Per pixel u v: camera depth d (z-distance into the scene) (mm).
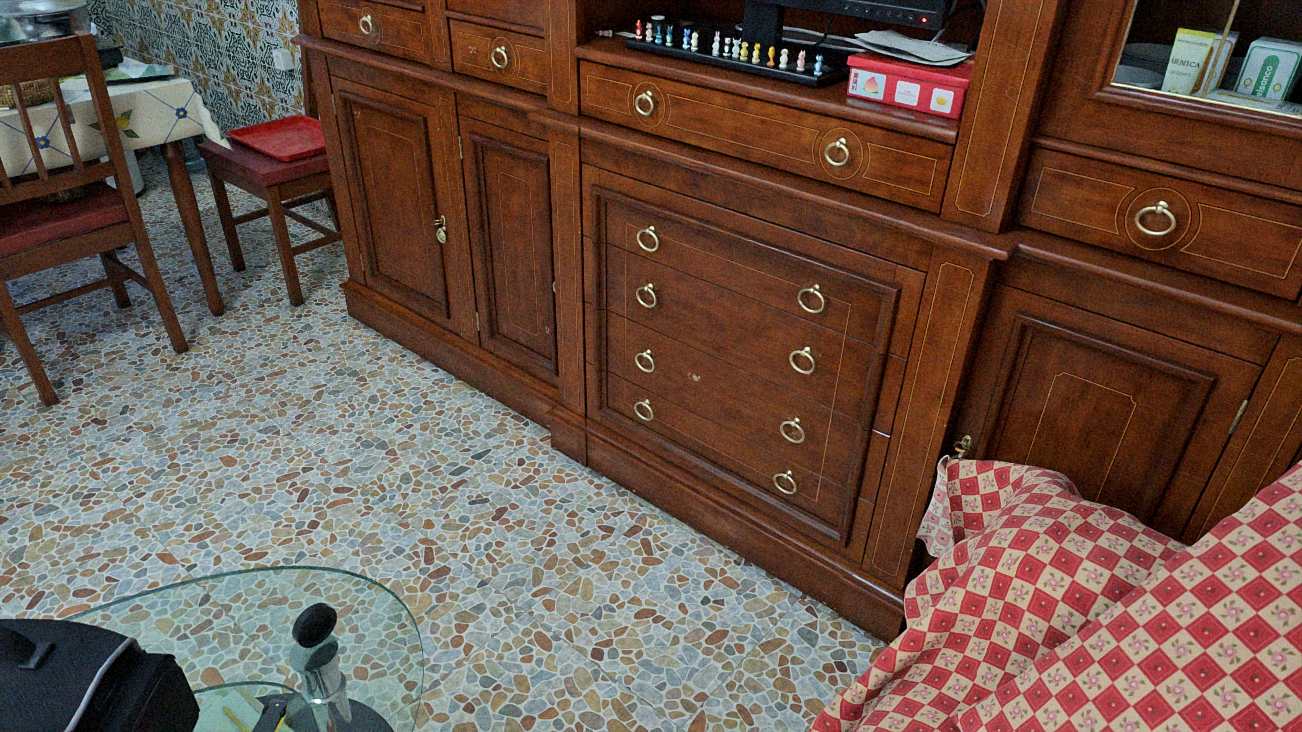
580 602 1761
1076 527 1075
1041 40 1075
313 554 1859
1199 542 935
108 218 2302
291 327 2692
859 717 1159
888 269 1361
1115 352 1210
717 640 1685
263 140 2803
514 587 1792
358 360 2535
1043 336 1290
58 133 2150
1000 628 1075
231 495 2015
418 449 2180
